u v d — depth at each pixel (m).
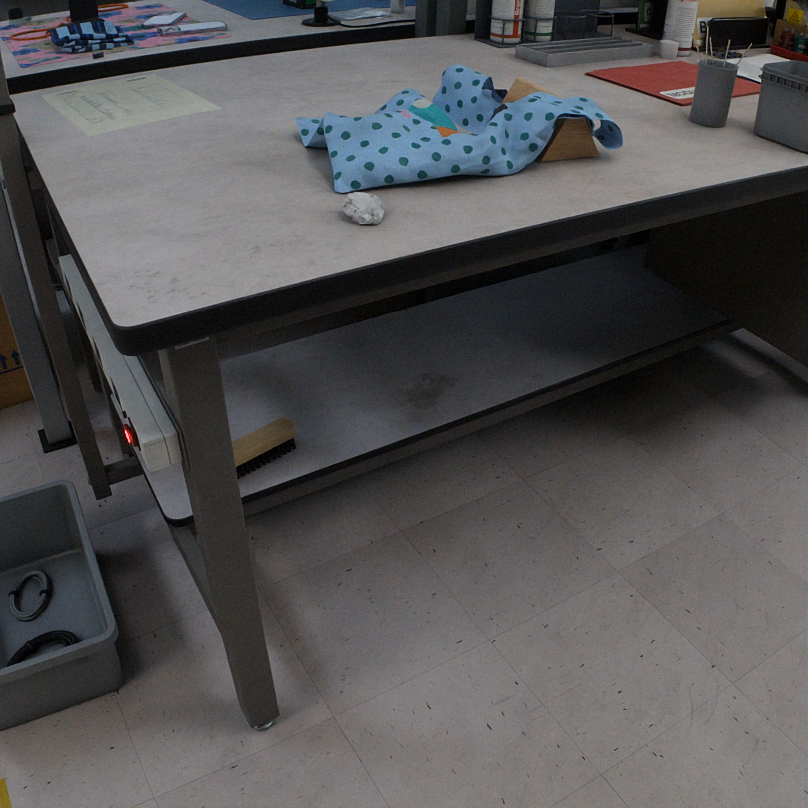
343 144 0.888
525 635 1.344
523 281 1.981
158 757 1.131
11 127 1.004
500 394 1.587
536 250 0.925
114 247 0.752
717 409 1.891
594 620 1.372
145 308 0.657
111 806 1.060
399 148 0.869
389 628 1.351
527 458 1.728
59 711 1.183
